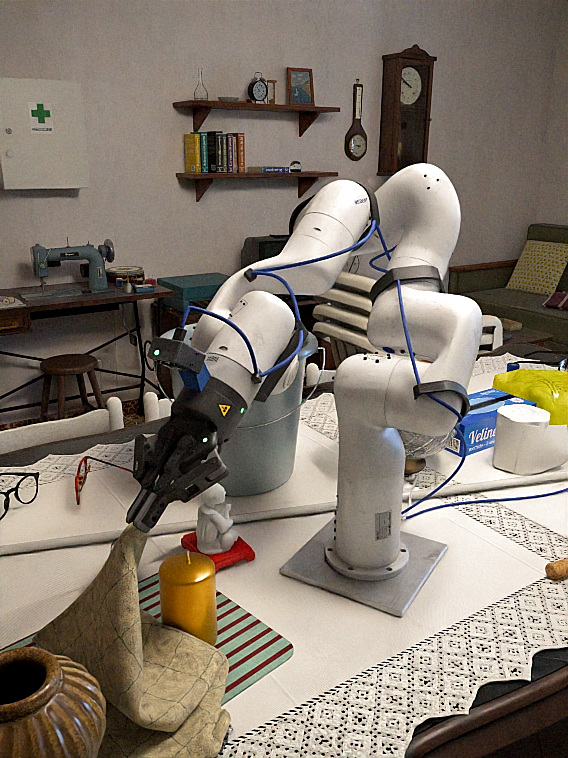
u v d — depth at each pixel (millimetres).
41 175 3017
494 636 857
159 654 778
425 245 954
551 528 1107
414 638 854
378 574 950
